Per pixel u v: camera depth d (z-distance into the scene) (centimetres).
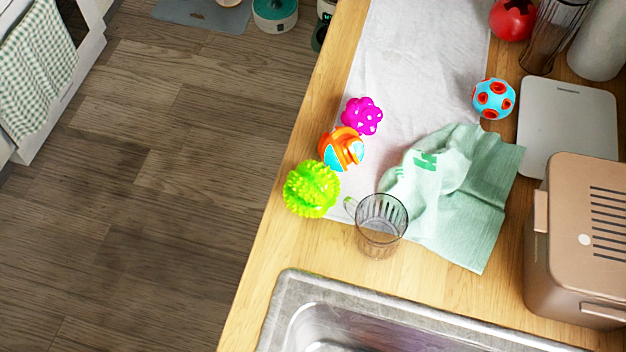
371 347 96.6
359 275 89.8
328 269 90.4
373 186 98.7
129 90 224.6
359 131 100.6
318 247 92.5
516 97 109.4
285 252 92.1
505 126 105.6
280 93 222.7
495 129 105.2
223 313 174.3
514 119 106.4
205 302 176.3
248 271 90.4
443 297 87.6
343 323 91.7
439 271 90.0
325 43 118.0
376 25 120.6
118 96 222.9
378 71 113.4
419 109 107.9
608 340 83.7
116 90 224.6
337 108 108.5
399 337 89.4
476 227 93.9
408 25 120.4
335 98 109.8
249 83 225.8
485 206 94.4
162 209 194.7
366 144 103.6
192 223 191.6
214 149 208.3
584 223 75.7
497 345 83.3
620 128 105.0
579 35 109.1
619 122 105.7
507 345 83.2
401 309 86.4
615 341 83.6
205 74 228.7
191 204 195.7
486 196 94.9
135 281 180.5
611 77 110.8
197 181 200.8
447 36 118.5
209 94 222.9
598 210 76.8
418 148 100.3
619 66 108.2
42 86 184.6
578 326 84.9
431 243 92.3
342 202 97.0
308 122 106.7
